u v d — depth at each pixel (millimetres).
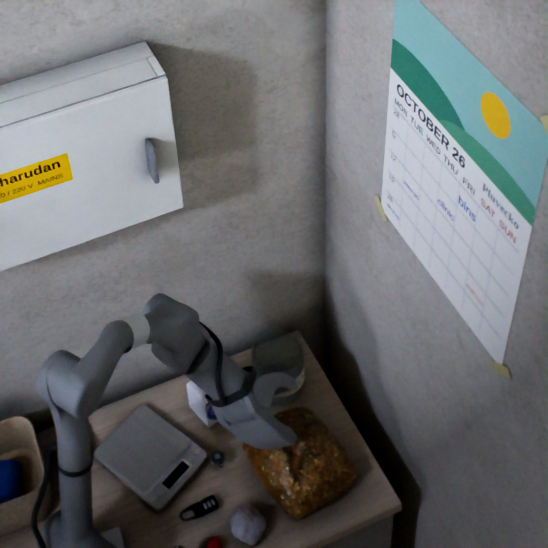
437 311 1435
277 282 1830
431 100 1254
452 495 1596
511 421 1316
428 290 1442
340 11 1439
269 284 1824
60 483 1421
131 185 1416
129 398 1838
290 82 1547
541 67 1010
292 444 1605
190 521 1654
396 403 1714
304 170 1678
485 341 1315
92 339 1728
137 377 1839
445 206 1306
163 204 1462
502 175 1145
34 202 1366
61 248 1437
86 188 1387
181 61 1441
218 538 1610
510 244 1175
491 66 1099
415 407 1634
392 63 1327
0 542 1654
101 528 1658
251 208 1684
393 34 1298
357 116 1496
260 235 1734
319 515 1644
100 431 1792
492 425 1376
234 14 1427
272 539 1620
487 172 1175
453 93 1195
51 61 1356
